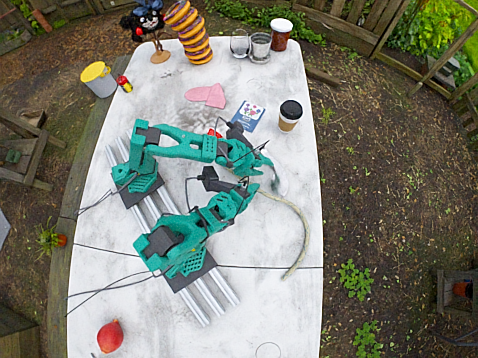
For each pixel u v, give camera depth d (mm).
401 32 1558
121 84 624
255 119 605
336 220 1211
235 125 443
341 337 961
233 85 657
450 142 1389
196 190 538
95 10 2190
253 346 402
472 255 1039
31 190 1321
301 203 519
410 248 1117
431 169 1304
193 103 635
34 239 1181
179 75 683
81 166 1384
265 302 439
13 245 1158
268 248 484
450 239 1106
